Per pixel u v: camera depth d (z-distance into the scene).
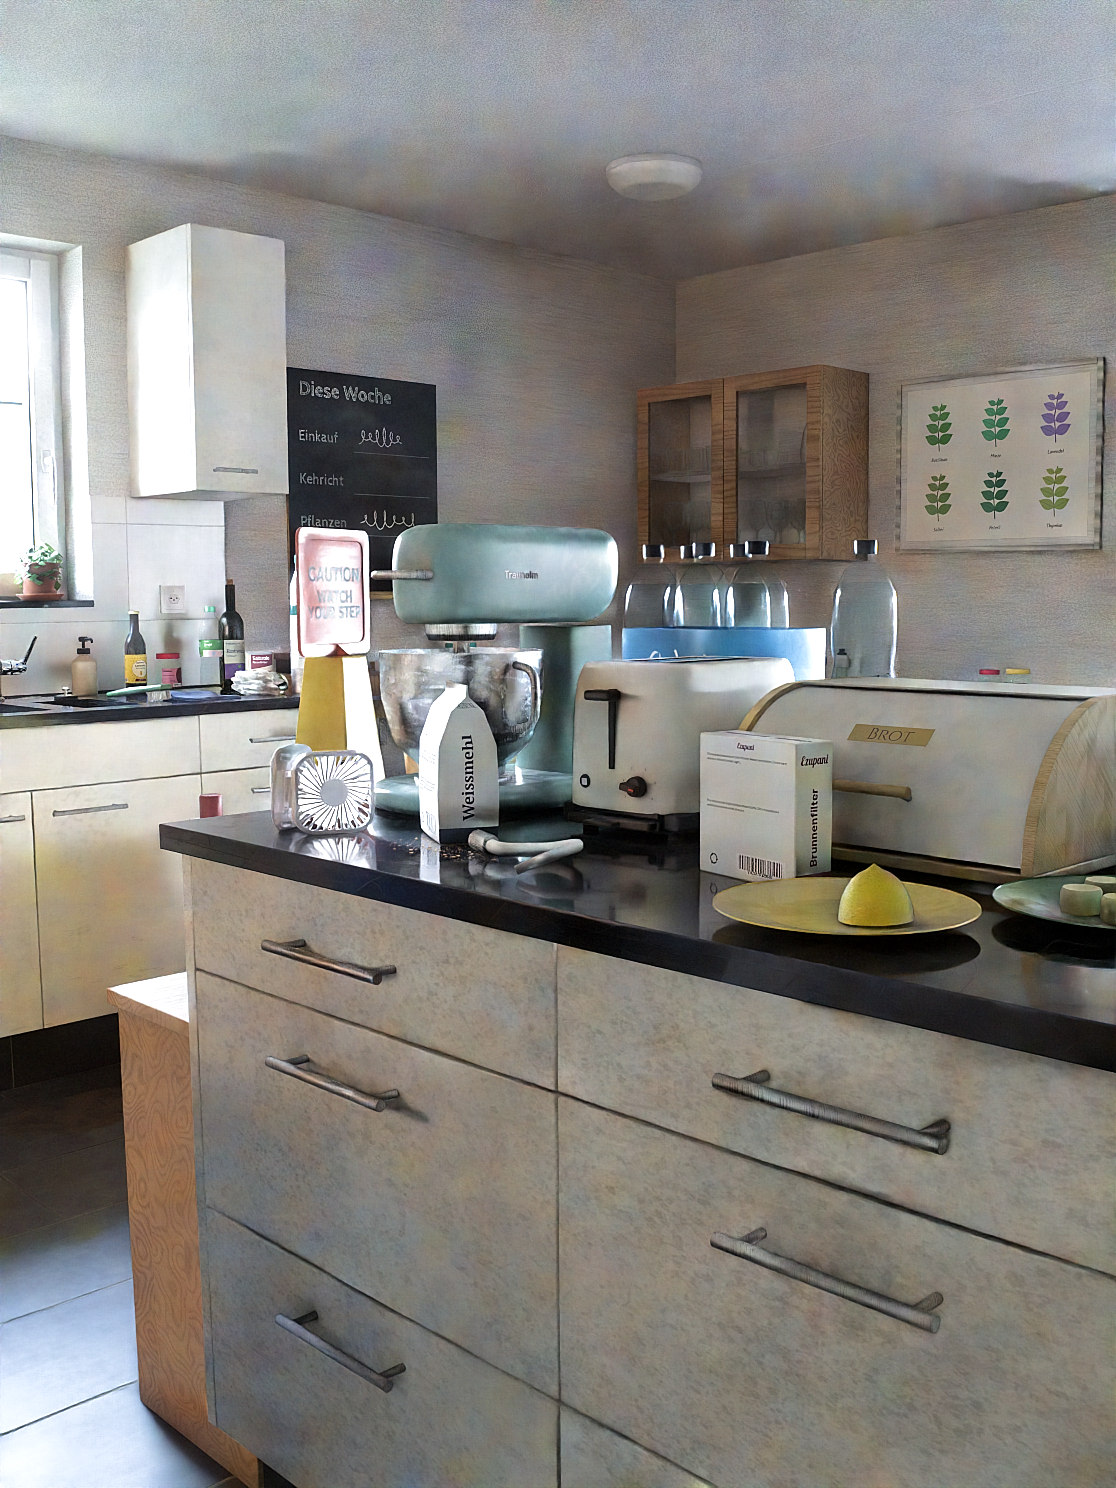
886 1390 1.015
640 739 1.508
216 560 4.273
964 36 3.118
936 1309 0.980
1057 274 4.517
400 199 4.438
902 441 4.956
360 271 4.572
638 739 1.510
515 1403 1.312
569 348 5.250
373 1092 1.430
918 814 1.311
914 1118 0.982
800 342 5.240
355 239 4.549
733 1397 1.120
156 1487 1.842
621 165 4.032
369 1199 1.451
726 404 5.130
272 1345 1.612
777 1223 1.075
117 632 4.064
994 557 4.760
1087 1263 0.897
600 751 1.545
